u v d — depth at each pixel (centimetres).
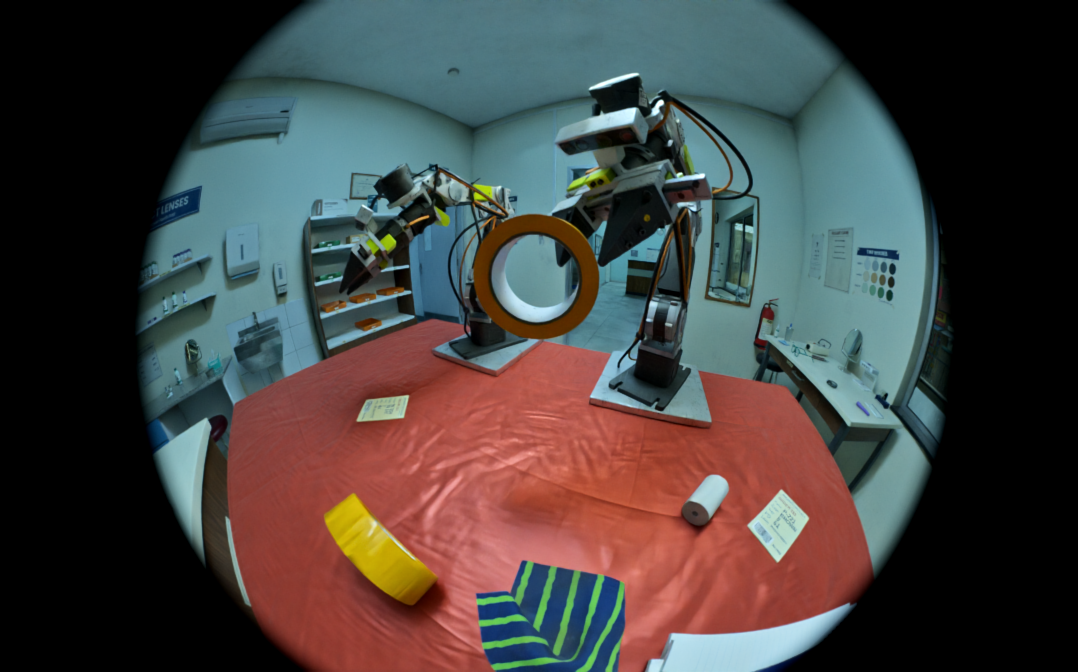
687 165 27.0
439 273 314.6
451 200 38.7
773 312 145.1
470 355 56.5
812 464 17.5
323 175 101.5
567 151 18.6
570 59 104.6
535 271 262.0
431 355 61.9
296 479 16.7
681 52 65.1
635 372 47.1
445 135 198.0
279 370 100.7
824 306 92.9
